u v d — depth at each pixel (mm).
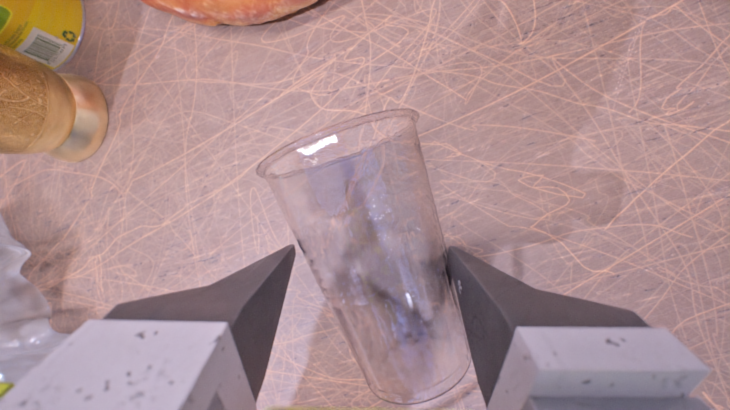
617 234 146
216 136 186
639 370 59
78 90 190
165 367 60
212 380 64
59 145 188
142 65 196
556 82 149
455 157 159
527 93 152
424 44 161
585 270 149
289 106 177
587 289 149
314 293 176
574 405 62
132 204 199
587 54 147
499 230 156
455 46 158
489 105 156
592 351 63
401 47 164
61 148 191
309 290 177
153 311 77
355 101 169
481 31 156
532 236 153
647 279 144
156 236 196
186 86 190
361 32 168
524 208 154
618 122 145
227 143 185
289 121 177
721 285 138
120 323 70
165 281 195
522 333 67
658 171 142
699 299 140
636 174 144
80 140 193
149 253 197
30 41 184
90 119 193
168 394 55
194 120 189
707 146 138
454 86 159
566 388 62
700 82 138
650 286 143
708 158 138
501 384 77
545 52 150
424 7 161
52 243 213
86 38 204
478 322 93
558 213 151
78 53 206
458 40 158
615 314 75
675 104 140
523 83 152
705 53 137
